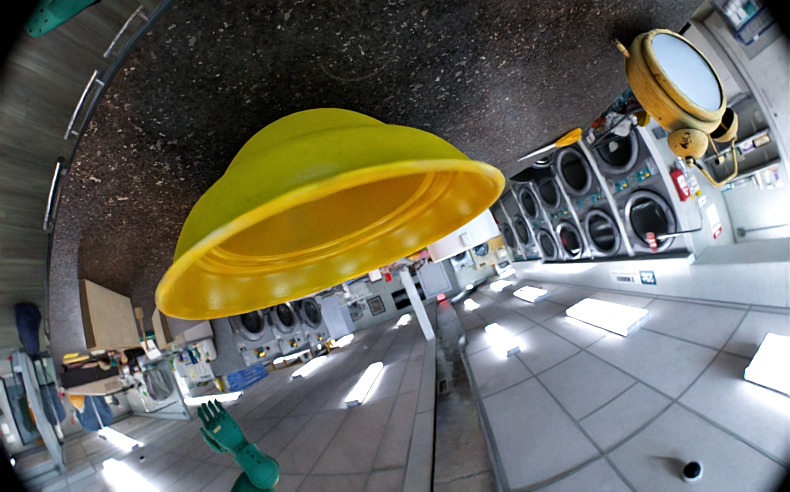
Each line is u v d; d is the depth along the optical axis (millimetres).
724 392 376
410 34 128
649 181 1563
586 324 2267
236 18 69
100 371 570
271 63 111
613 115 1170
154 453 1575
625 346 1464
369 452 1516
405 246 354
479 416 1634
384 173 75
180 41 60
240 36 81
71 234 91
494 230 539
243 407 3443
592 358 1639
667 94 115
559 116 336
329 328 5552
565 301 3308
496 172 122
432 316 6357
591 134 1420
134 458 1303
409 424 1783
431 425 1640
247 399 3944
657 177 1436
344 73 147
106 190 100
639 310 1647
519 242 6168
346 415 2320
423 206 302
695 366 701
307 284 335
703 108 88
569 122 373
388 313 9150
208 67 87
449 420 1580
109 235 139
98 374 548
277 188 76
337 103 177
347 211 329
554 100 276
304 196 67
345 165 82
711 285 964
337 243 343
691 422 450
